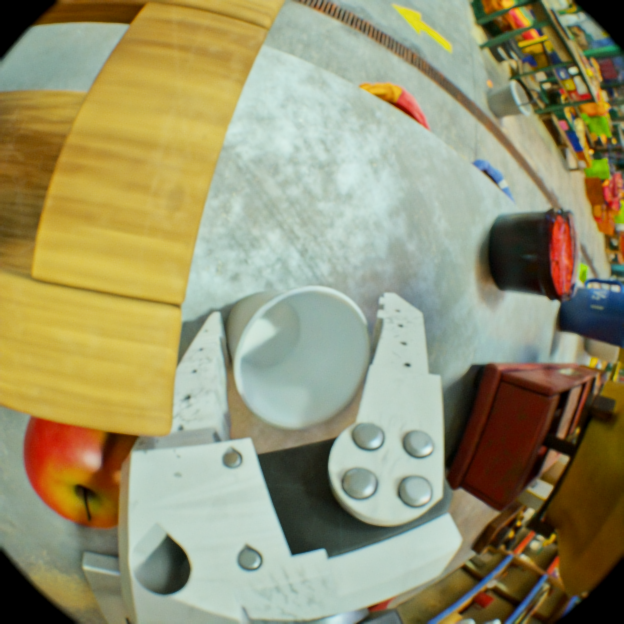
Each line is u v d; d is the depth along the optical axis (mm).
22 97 59
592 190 2996
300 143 140
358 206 161
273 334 144
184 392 71
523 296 275
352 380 112
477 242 219
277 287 146
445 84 1340
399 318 101
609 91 2504
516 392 195
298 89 134
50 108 70
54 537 91
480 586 927
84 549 101
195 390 72
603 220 3321
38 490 53
